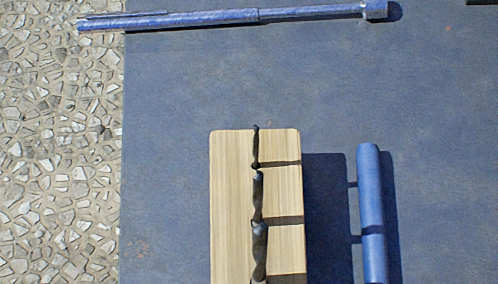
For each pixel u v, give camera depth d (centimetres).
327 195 59.2
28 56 160.8
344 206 59.0
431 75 62.2
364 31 63.4
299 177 56.0
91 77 159.4
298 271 54.0
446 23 63.6
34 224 150.2
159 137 60.6
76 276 147.2
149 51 62.8
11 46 161.5
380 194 58.1
